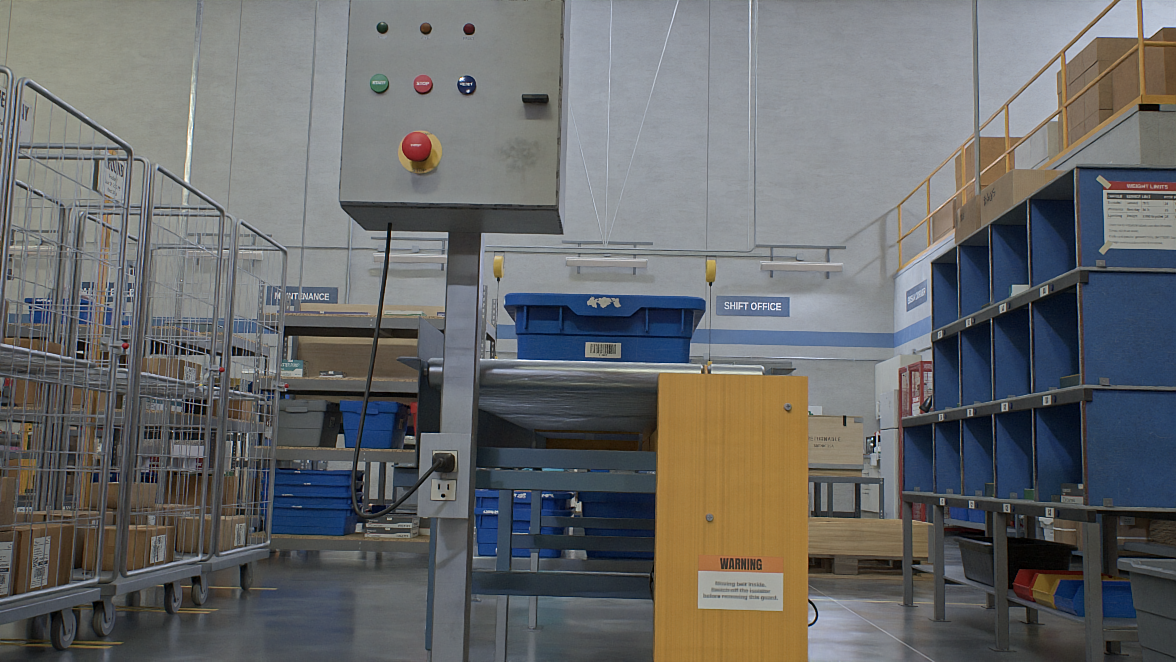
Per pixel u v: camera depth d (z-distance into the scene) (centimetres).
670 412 164.1
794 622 160.0
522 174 153.9
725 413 163.9
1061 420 393.0
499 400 206.7
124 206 392.9
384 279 162.5
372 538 732.6
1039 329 397.2
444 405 167.5
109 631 405.0
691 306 241.6
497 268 1226.6
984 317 448.4
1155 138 897.5
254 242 1734.4
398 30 156.9
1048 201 402.8
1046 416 393.3
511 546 327.8
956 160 1546.9
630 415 251.4
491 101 155.3
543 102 154.6
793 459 162.8
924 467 572.6
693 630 160.2
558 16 156.6
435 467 150.5
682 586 161.0
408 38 156.7
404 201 153.8
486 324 749.8
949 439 517.6
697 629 160.2
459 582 164.2
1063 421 392.9
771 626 160.0
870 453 1637.5
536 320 244.5
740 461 163.0
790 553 161.2
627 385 174.6
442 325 748.9
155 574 429.5
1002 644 423.2
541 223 162.7
